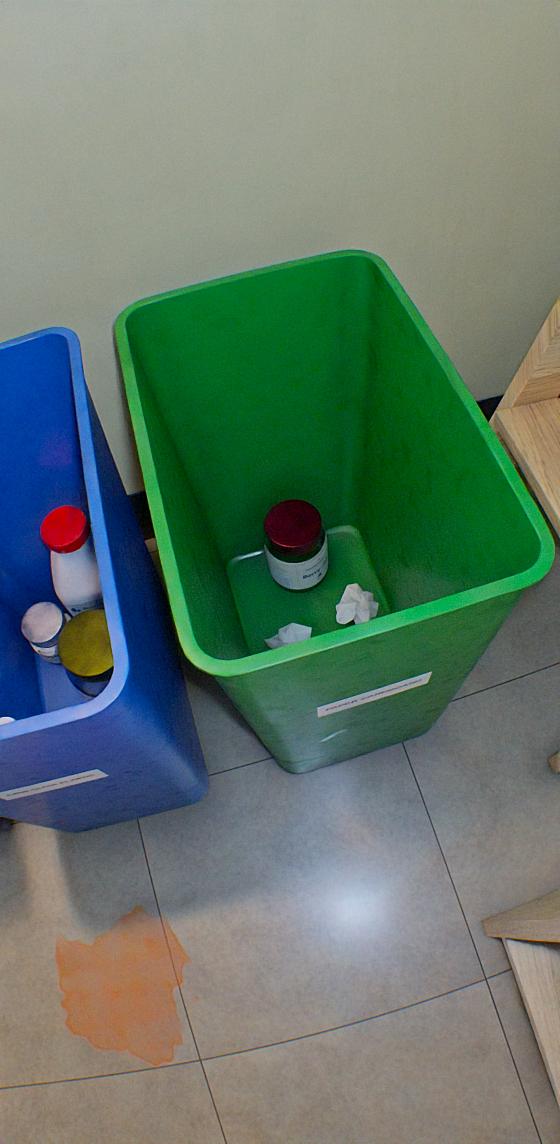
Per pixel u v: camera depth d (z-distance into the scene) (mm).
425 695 567
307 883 668
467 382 808
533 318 738
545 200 593
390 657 441
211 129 461
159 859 691
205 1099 555
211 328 573
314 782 723
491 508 456
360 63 438
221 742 753
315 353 630
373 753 734
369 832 691
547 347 622
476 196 575
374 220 576
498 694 754
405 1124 527
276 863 681
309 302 578
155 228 525
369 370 641
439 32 424
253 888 670
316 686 450
